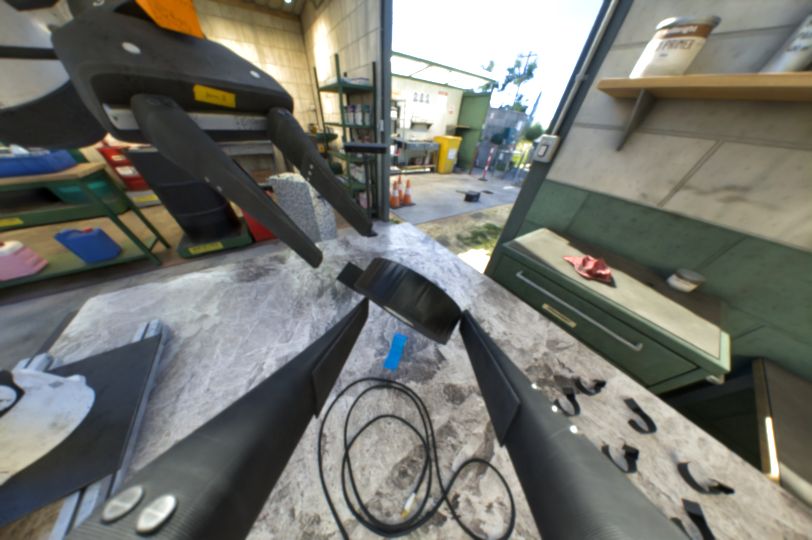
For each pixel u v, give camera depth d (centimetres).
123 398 33.7
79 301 152.6
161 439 33.2
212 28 267.5
